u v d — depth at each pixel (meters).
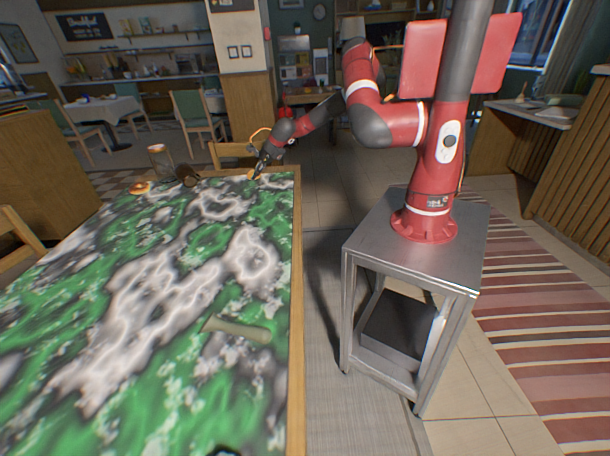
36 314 0.703
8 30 4.925
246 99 2.358
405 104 0.725
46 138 2.127
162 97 6.002
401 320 1.182
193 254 0.869
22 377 0.564
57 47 5.898
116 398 0.517
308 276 1.783
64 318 0.686
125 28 5.688
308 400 1.164
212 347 0.592
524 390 1.148
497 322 1.418
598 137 1.581
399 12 5.739
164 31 5.705
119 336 0.631
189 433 0.462
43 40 5.589
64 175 2.260
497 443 1.011
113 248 0.924
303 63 5.851
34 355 0.605
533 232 2.028
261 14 2.141
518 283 1.626
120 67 6.082
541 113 1.958
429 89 0.672
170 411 0.492
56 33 5.816
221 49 2.154
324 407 1.138
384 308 1.240
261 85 2.299
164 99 6.587
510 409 1.097
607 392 1.124
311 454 1.011
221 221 1.026
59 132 2.242
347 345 1.098
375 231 0.876
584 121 1.652
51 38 5.772
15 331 0.662
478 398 1.136
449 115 0.655
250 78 2.266
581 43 3.644
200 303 0.697
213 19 2.044
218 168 1.799
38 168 2.047
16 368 0.582
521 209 2.293
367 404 1.137
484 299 1.544
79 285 0.783
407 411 1.107
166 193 1.263
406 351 1.065
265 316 0.651
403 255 0.771
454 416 1.088
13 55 4.964
